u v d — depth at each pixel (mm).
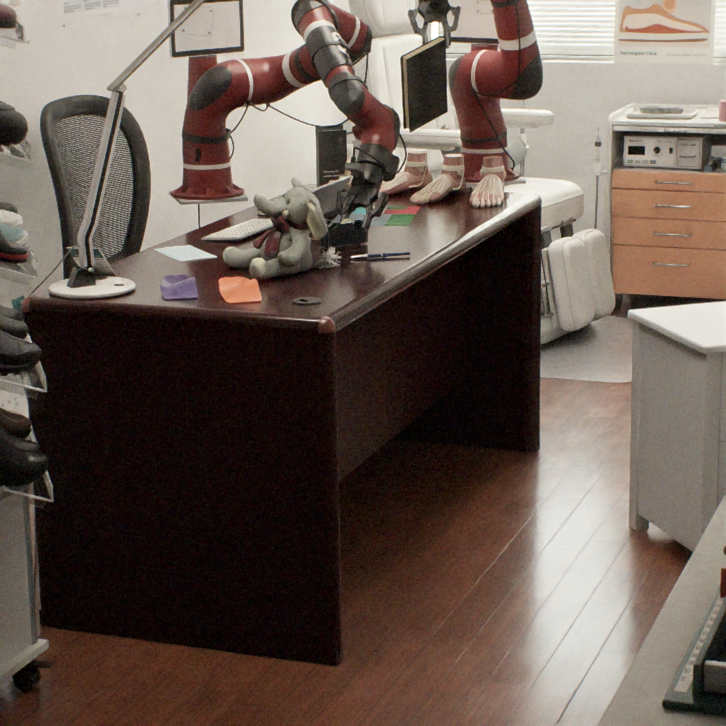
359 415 4711
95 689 3962
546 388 6238
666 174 7094
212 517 4076
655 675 1855
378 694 3914
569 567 4616
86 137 5466
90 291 4103
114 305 4047
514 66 5273
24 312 4121
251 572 4075
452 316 5383
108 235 5557
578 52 7710
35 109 5434
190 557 4120
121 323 4040
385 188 5350
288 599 4058
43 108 5285
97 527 4187
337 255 4379
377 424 4843
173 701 3897
